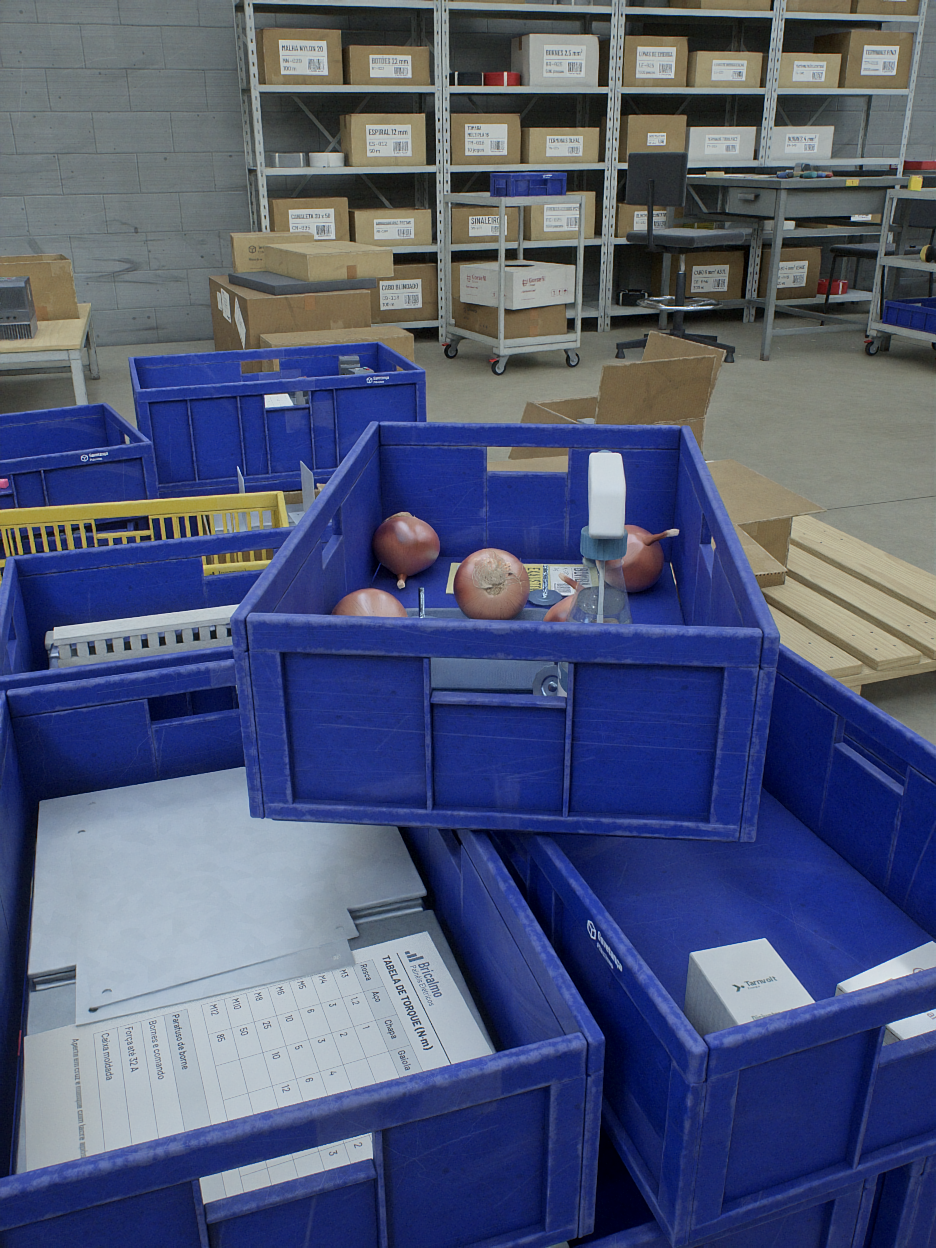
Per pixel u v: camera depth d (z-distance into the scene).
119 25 5.473
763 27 6.529
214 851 0.930
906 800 0.909
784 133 6.267
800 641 2.027
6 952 0.804
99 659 1.257
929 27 6.870
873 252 5.903
